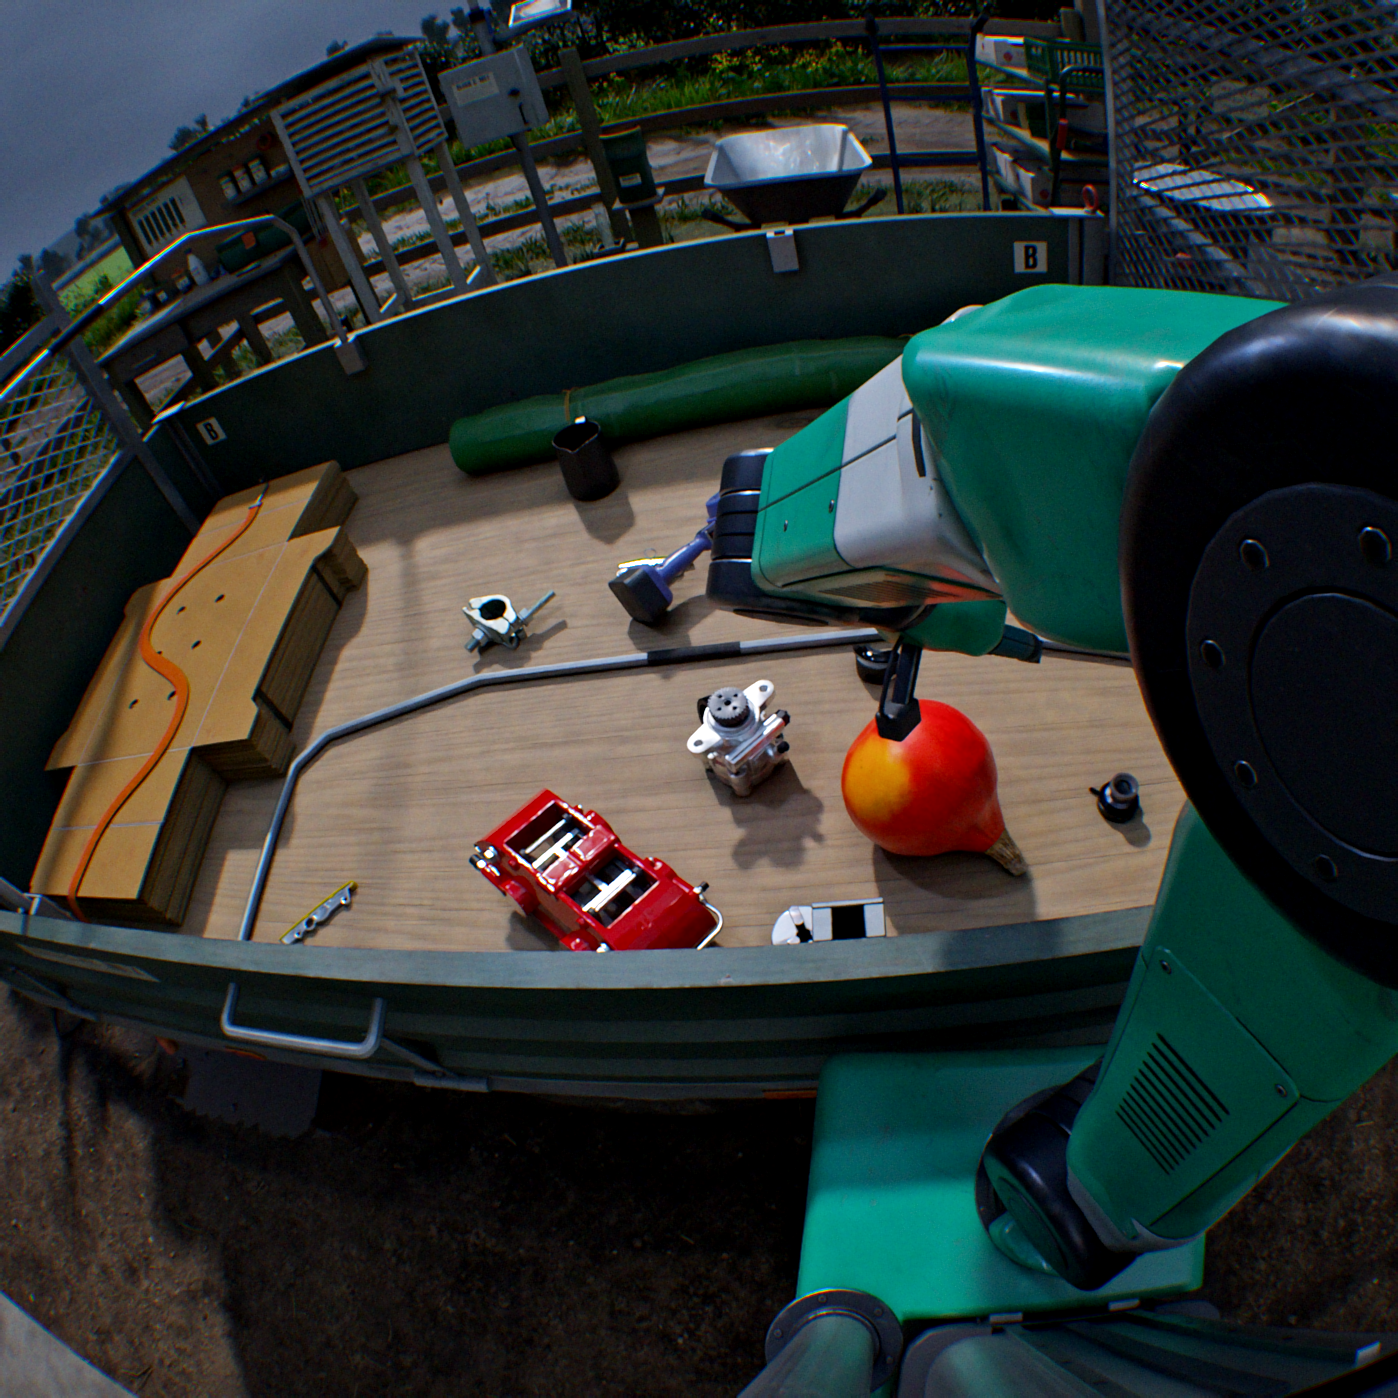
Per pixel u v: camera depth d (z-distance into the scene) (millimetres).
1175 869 144
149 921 955
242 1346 979
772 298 1282
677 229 3659
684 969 469
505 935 849
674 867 859
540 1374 943
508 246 4073
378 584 1293
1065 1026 602
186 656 1137
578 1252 1075
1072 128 2318
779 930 764
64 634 1169
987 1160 370
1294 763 86
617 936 716
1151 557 99
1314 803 85
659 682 1021
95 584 1253
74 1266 1071
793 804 876
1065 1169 315
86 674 1228
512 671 1067
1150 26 616
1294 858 93
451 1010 590
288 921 915
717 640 1044
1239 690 91
